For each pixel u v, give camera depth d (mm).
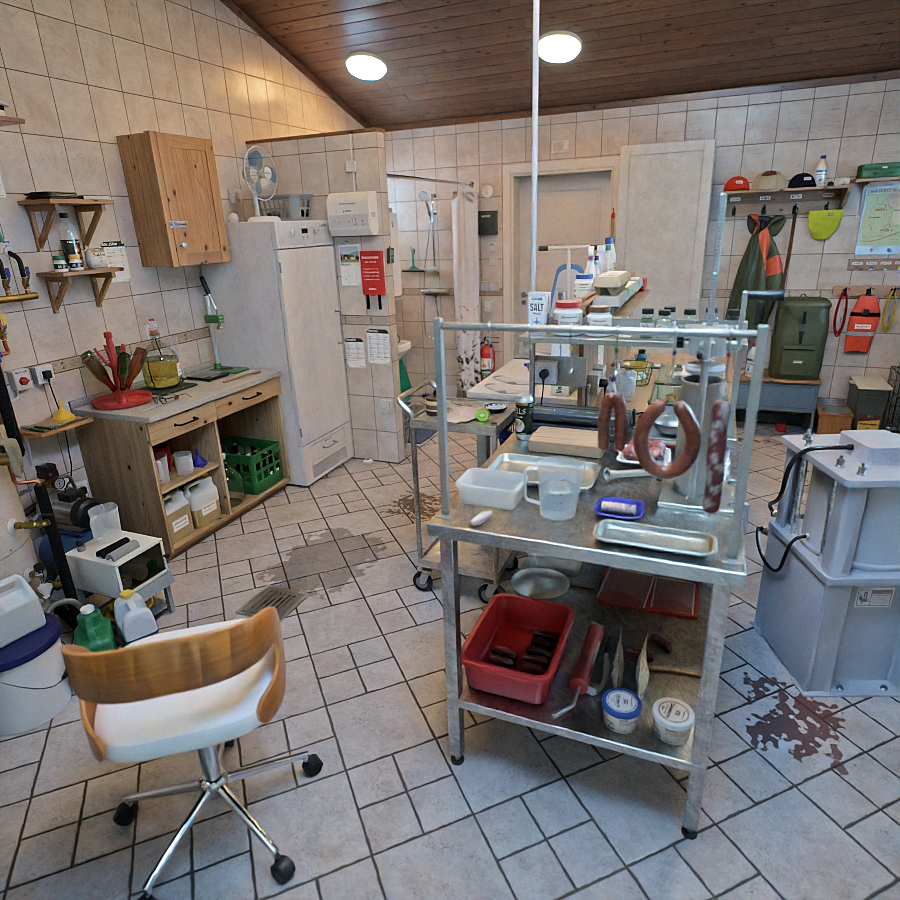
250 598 2954
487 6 3769
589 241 5357
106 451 3192
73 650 1499
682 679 1953
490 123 5175
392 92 4915
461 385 5764
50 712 2251
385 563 3213
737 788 1886
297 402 3962
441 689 2330
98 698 1373
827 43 3873
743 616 2684
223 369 3914
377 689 2346
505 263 5502
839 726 2097
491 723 2164
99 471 3268
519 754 2034
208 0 3759
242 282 3812
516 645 2133
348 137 3876
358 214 3899
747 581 2936
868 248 4458
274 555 3334
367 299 4163
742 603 2773
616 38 3987
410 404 4719
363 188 3949
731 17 3696
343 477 4337
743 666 2390
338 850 1745
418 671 2429
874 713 2146
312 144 3984
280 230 3639
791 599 2307
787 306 4464
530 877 1654
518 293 5721
